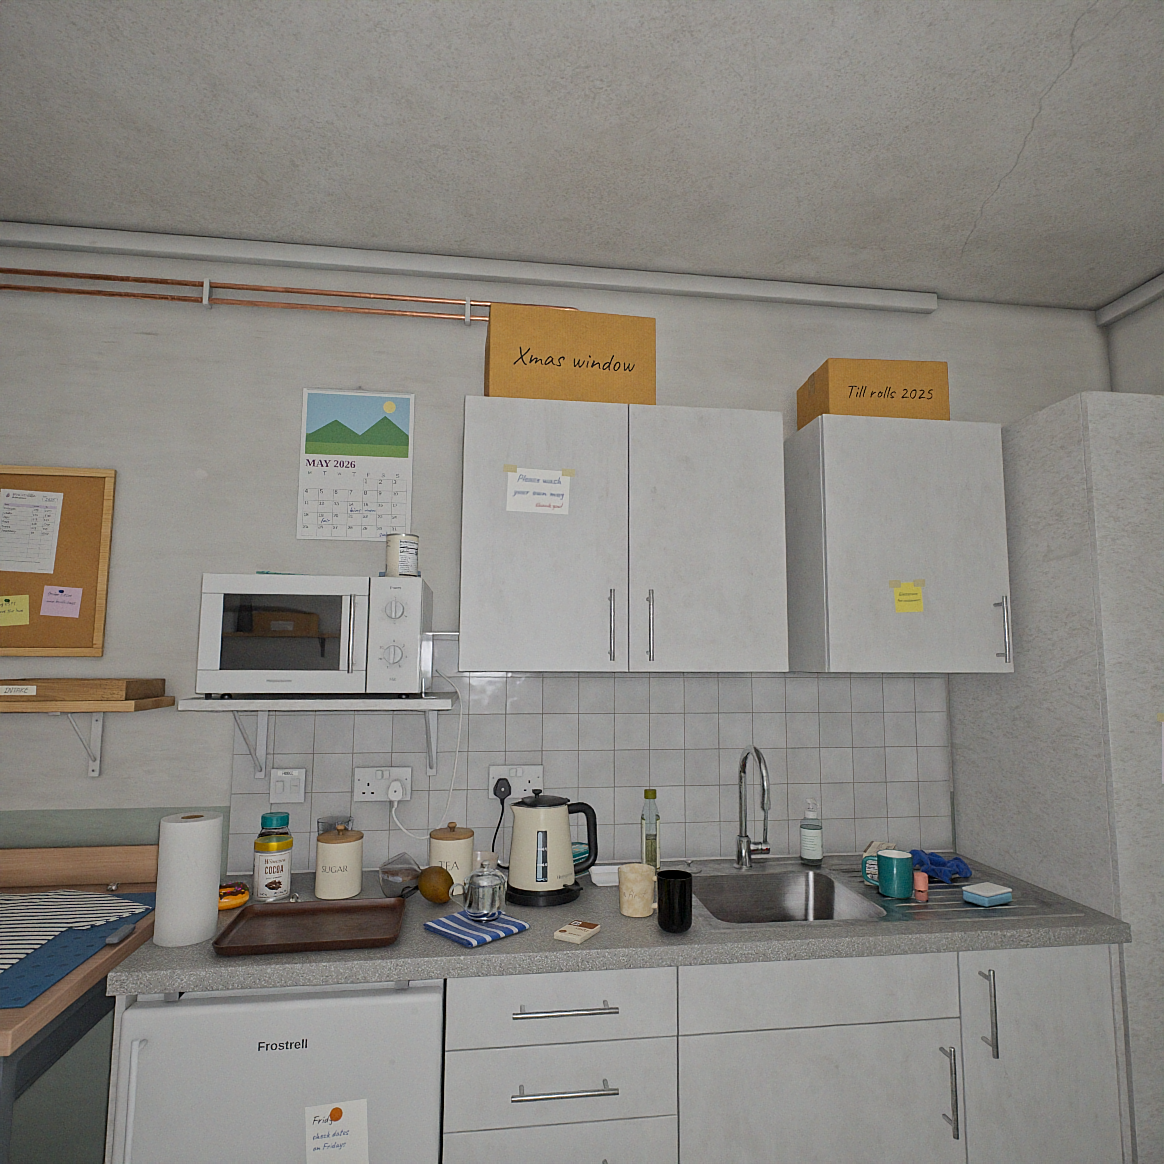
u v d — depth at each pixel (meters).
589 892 1.782
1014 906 1.702
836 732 2.176
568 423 1.830
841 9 1.326
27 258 2.011
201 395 2.037
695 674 2.136
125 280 2.016
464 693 2.042
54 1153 1.805
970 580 1.934
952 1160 1.520
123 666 1.939
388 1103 1.346
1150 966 1.623
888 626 1.890
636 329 1.909
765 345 2.281
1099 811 1.689
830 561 1.887
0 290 1.993
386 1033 1.358
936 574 1.923
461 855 1.771
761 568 1.859
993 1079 1.550
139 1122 1.290
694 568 1.836
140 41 1.402
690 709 2.123
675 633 1.812
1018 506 1.966
